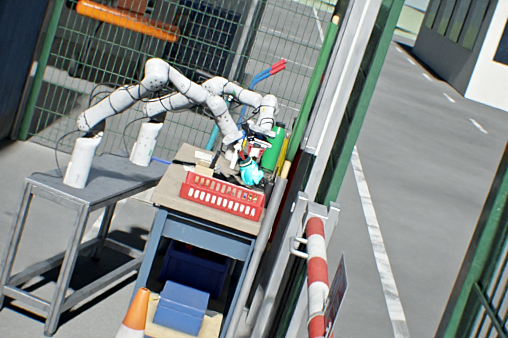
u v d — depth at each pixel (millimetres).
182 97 5274
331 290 2892
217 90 5144
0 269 4700
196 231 4504
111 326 5030
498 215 1605
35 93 7781
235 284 5604
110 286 5538
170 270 5214
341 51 4300
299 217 4094
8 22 6608
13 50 7015
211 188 4793
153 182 5338
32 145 7842
